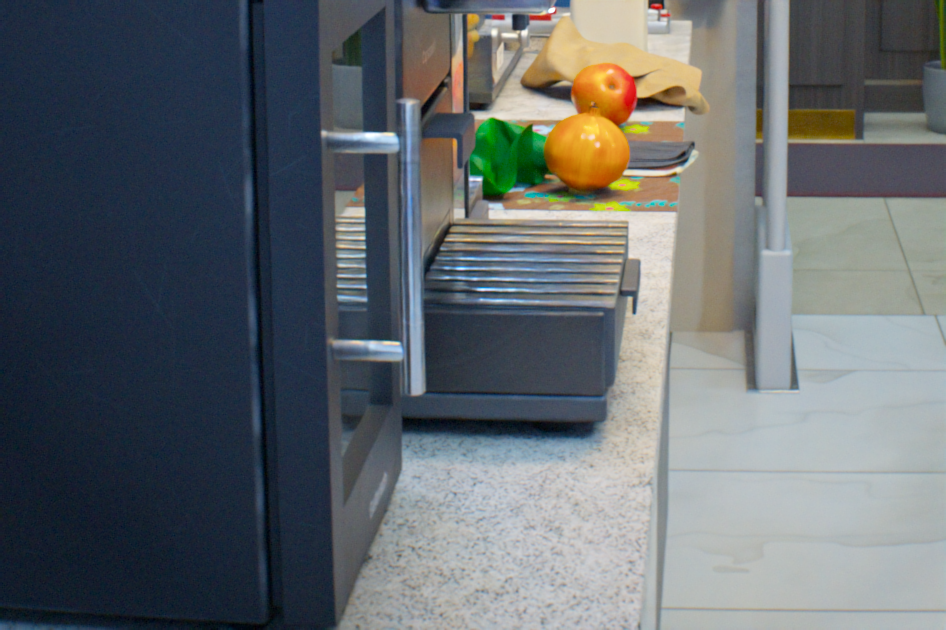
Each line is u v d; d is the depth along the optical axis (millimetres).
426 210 1357
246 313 958
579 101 2245
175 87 947
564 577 1065
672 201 1924
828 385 4214
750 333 4571
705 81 4532
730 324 4599
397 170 956
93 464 975
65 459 976
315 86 941
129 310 963
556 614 1018
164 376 966
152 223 957
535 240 1426
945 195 5896
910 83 7198
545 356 1269
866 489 3620
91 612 987
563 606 1028
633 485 1199
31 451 977
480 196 1815
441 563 1084
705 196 4566
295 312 956
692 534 3428
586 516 1151
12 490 981
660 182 2005
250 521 972
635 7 2593
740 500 3580
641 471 1222
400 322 965
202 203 953
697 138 4550
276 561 980
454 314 1271
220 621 982
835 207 5794
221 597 979
